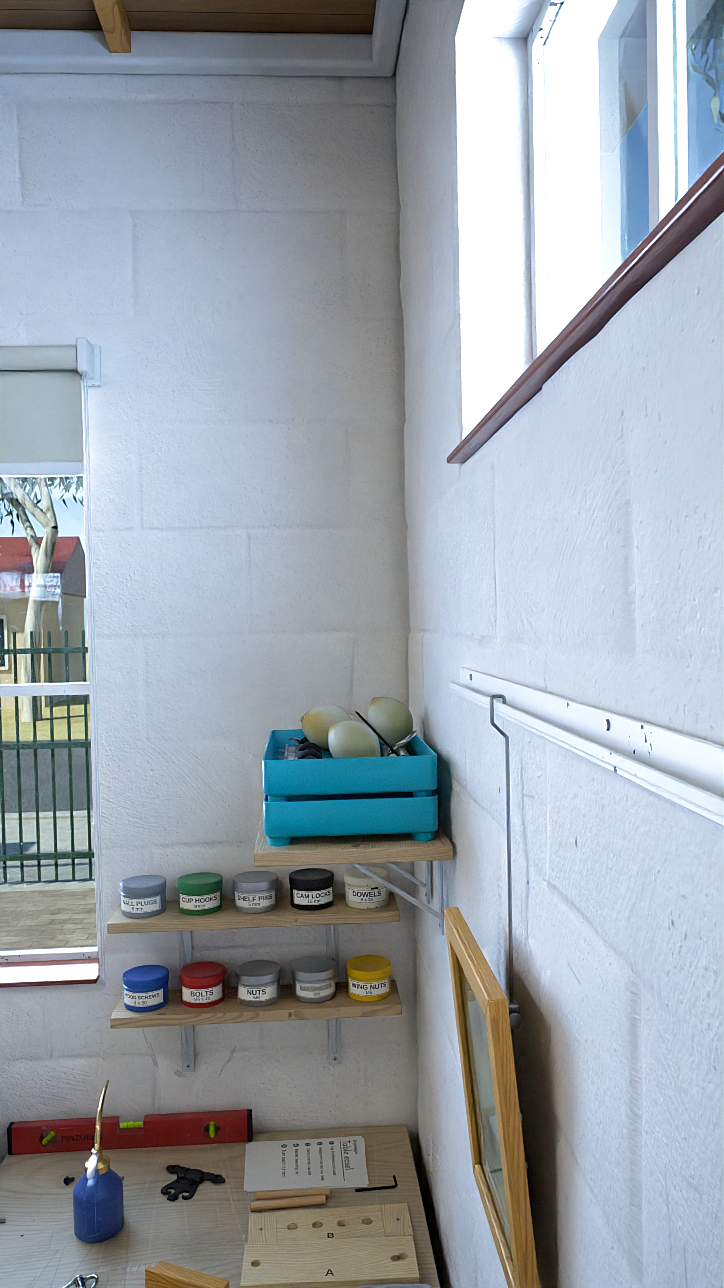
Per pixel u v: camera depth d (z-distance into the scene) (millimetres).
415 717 1694
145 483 1744
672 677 516
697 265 462
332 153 1747
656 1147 556
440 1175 1490
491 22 1130
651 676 545
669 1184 537
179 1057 1781
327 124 1745
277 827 1258
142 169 1726
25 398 1692
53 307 1726
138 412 1739
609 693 615
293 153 1743
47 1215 1539
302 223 1746
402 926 1797
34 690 1837
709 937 468
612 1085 626
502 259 1168
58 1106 1764
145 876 1729
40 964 1829
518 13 1114
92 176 1721
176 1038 1777
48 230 1719
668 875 519
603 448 614
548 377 750
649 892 551
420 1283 1363
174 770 1761
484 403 1171
